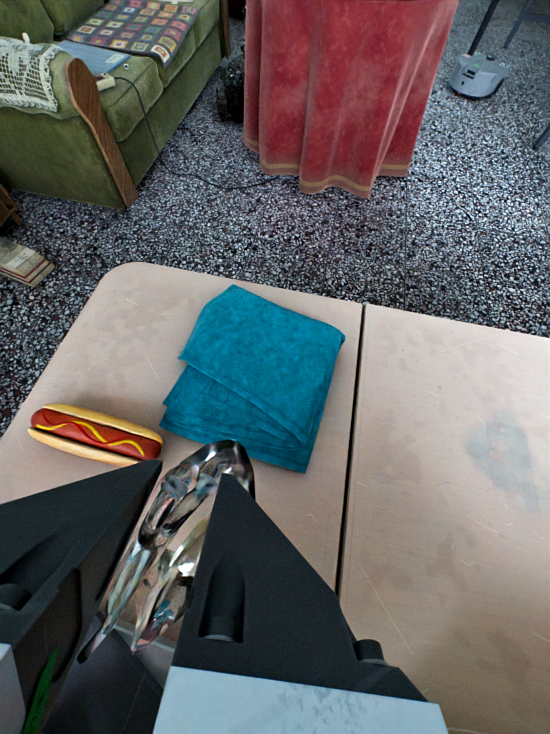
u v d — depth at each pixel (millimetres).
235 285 424
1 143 1268
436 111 2194
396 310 431
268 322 373
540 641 270
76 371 370
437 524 309
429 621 273
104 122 1215
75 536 63
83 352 382
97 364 375
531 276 1493
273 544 75
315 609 59
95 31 1526
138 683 229
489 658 263
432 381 382
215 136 1933
